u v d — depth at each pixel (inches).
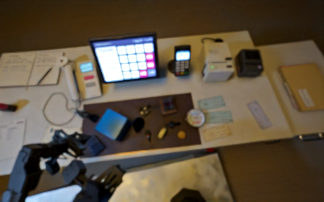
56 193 31.36
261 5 86.44
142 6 87.13
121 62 27.77
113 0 89.19
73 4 88.11
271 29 79.84
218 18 83.17
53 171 20.01
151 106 33.10
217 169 32.73
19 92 35.22
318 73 37.01
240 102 33.87
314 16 82.58
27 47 76.72
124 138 31.17
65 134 21.13
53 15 84.90
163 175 32.38
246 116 32.67
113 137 26.83
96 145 30.32
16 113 33.35
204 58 33.60
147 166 51.00
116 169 15.69
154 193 31.16
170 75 36.56
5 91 35.34
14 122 32.55
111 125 27.62
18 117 33.01
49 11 86.03
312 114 33.94
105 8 86.78
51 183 54.19
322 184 53.65
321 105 34.03
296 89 35.51
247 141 30.74
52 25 82.17
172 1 88.47
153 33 25.31
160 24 81.84
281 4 86.42
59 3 88.41
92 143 30.52
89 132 31.67
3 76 36.16
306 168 55.43
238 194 52.45
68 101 34.29
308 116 33.78
